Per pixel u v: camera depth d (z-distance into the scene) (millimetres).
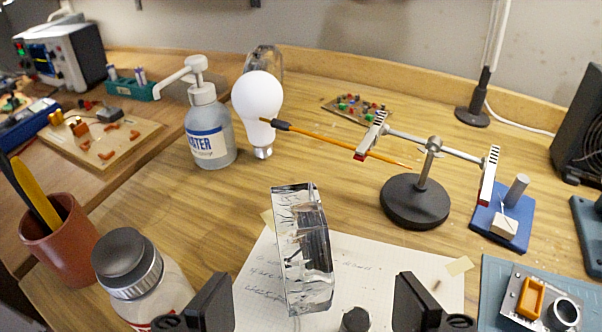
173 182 356
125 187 349
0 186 346
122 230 170
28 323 778
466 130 449
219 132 340
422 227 294
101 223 302
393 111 489
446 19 446
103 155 371
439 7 439
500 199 294
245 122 338
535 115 445
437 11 444
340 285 253
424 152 265
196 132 332
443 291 243
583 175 336
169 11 675
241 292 247
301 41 593
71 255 212
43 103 480
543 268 252
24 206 316
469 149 409
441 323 86
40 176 365
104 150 392
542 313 202
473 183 353
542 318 198
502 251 273
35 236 215
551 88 425
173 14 676
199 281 255
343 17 524
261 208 325
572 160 339
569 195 331
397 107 500
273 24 592
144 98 525
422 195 306
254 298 243
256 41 636
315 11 538
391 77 533
